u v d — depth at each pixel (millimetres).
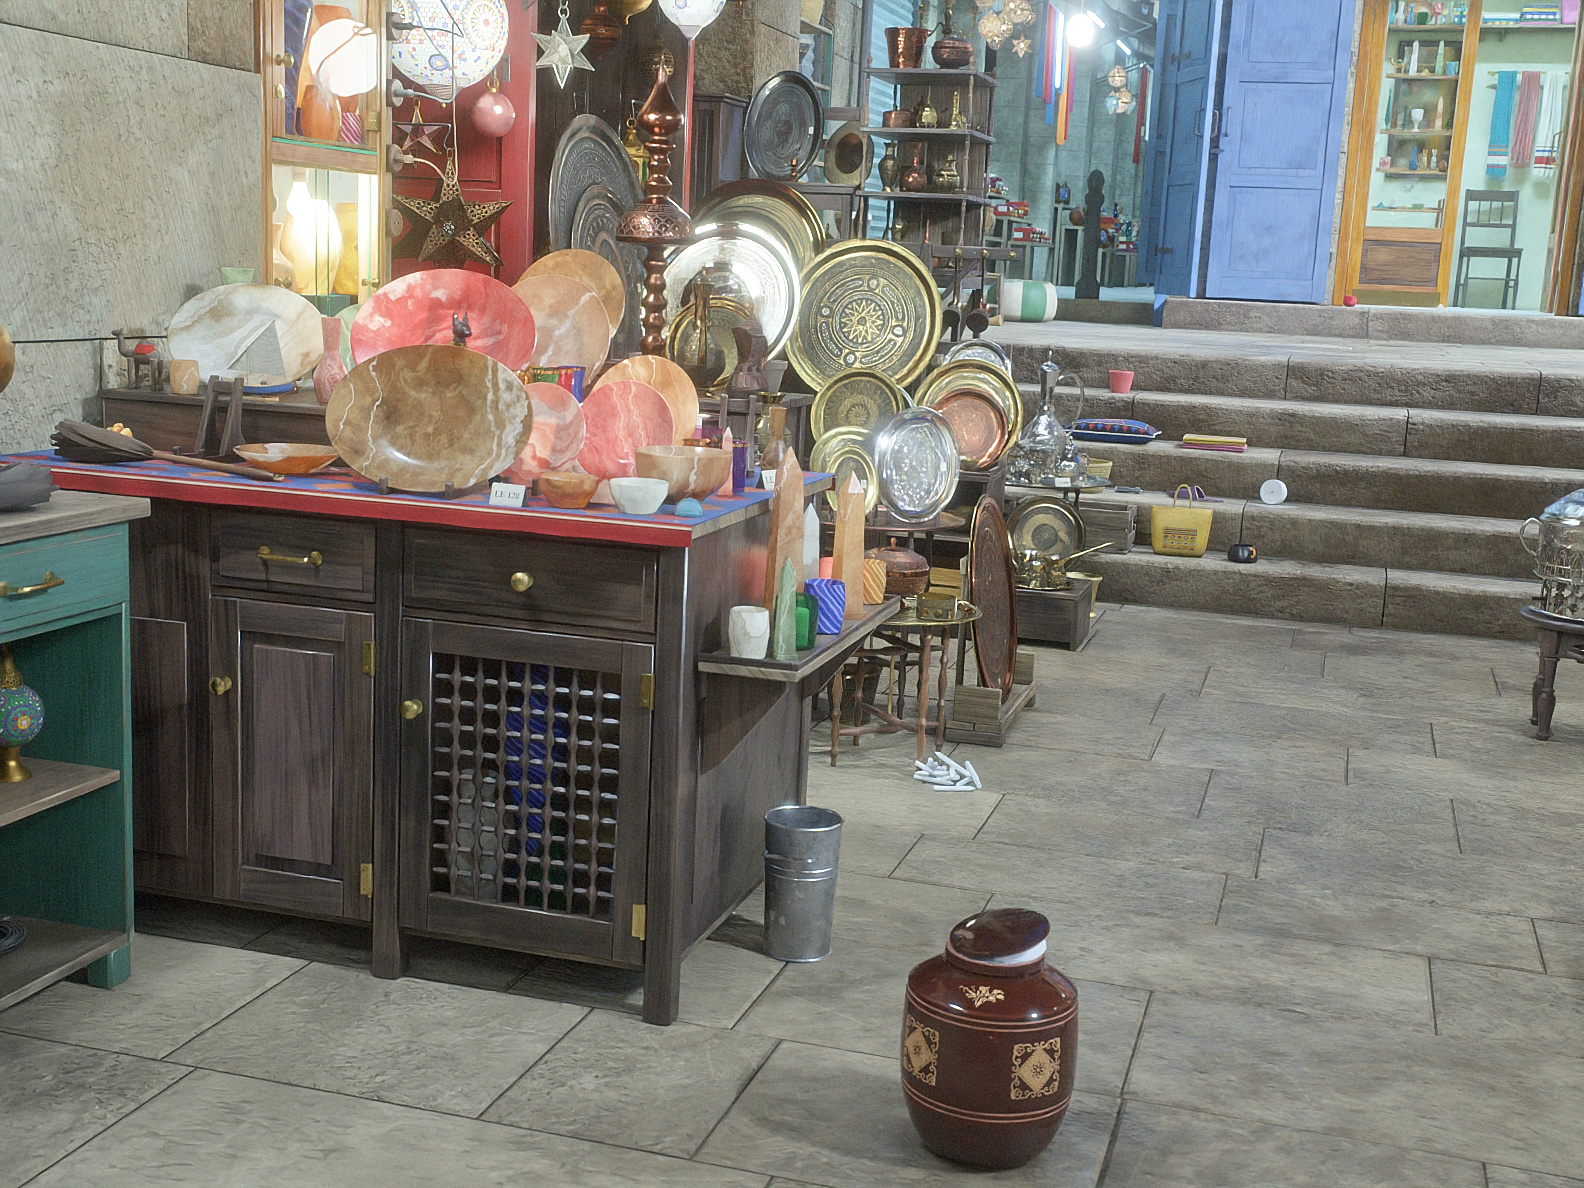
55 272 3512
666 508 3126
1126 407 8194
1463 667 6473
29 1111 2755
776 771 3638
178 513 3265
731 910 3461
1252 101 11781
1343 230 11980
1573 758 5284
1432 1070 3135
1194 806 4615
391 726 3209
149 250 3774
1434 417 7855
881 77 7021
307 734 3264
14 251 3402
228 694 3293
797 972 3416
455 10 4825
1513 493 7505
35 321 3474
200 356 3650
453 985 3282
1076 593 6396
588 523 2999
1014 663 5514
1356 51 11664
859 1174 2677
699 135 7128
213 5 3931
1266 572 7228
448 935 3265
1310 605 7194
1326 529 7432
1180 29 11812
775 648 3145
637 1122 2801
